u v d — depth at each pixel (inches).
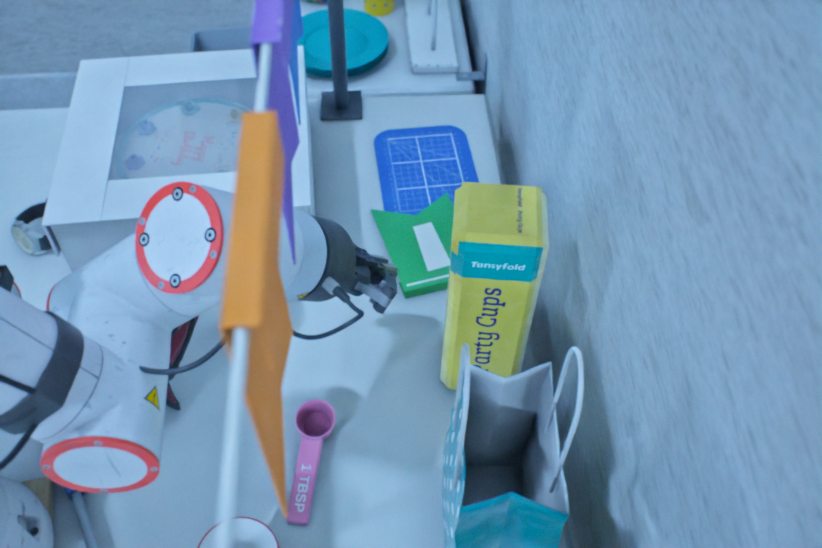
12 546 28.03
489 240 27.75
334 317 37.65
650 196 23.66
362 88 53.18
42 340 20.07
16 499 29.09
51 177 43.35
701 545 20.70
